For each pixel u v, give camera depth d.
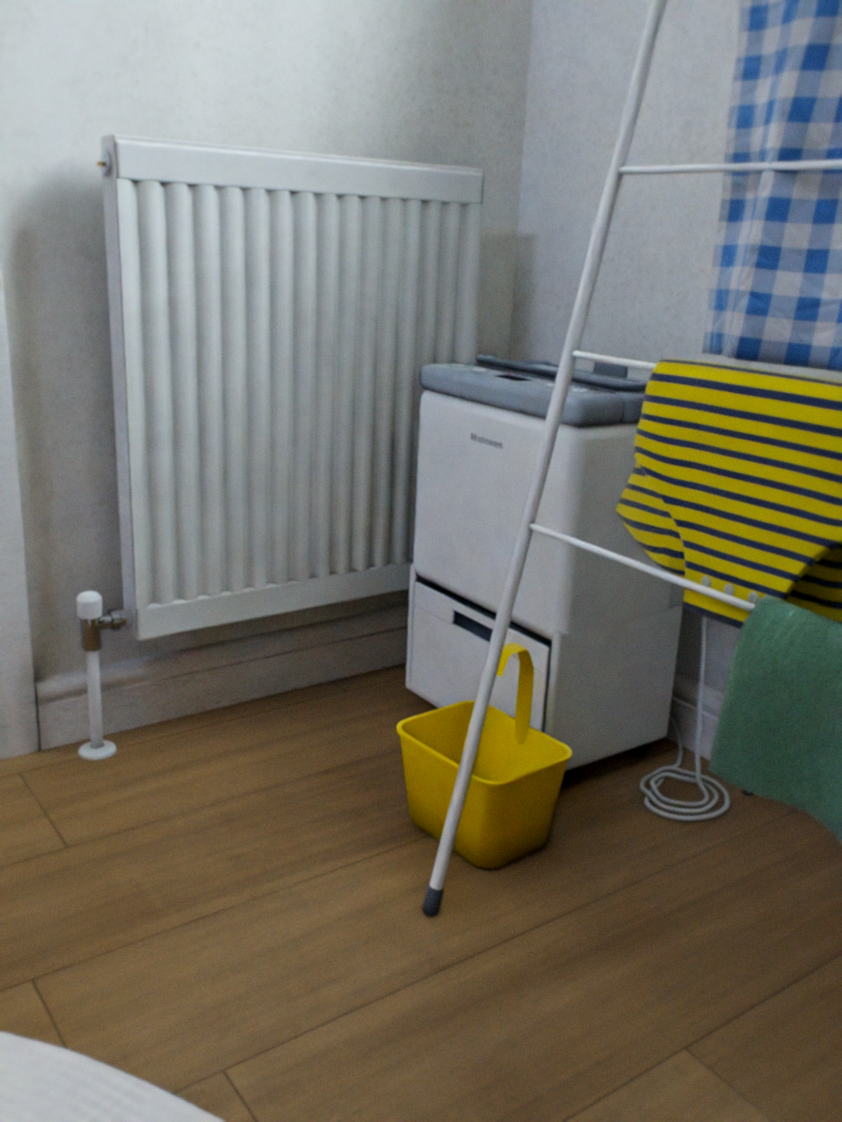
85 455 1.297
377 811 1.247
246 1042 0.889
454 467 1.333
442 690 1.428
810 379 0.763
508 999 0.952
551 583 1.211
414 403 1.482
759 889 1.132
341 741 1.413
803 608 0.816
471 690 1.372
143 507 1.281
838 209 0.793
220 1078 0.851
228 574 1.380
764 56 0.825
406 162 1.365
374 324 1.401
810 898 1.121
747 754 0.781
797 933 1.063
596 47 1.412
